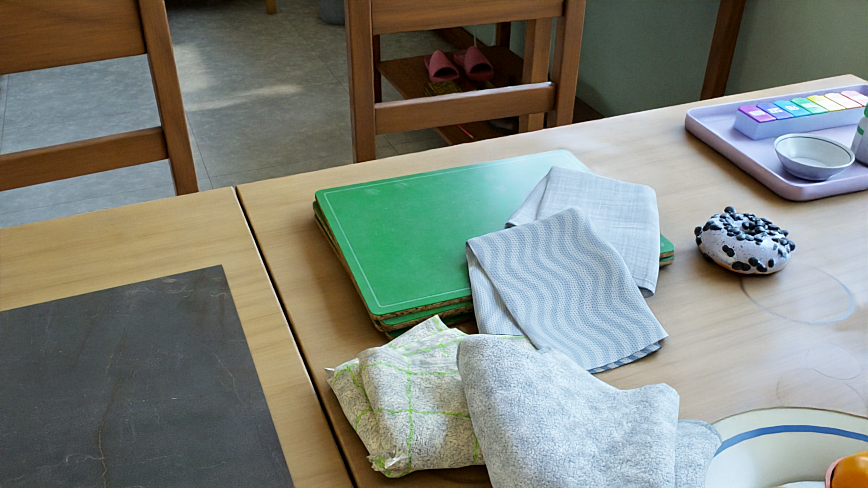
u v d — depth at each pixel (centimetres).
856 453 48.8
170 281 69.7
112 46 109.6
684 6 201.3
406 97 244.9
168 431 54.9
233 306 66.8
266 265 72.9
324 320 65.5
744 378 60.2
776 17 174.2
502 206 76.8
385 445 50.8
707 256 72.5
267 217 79.2
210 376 59.6
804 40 168.4
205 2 391.9
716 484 49.9
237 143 260.1
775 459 51.9
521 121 171.1
